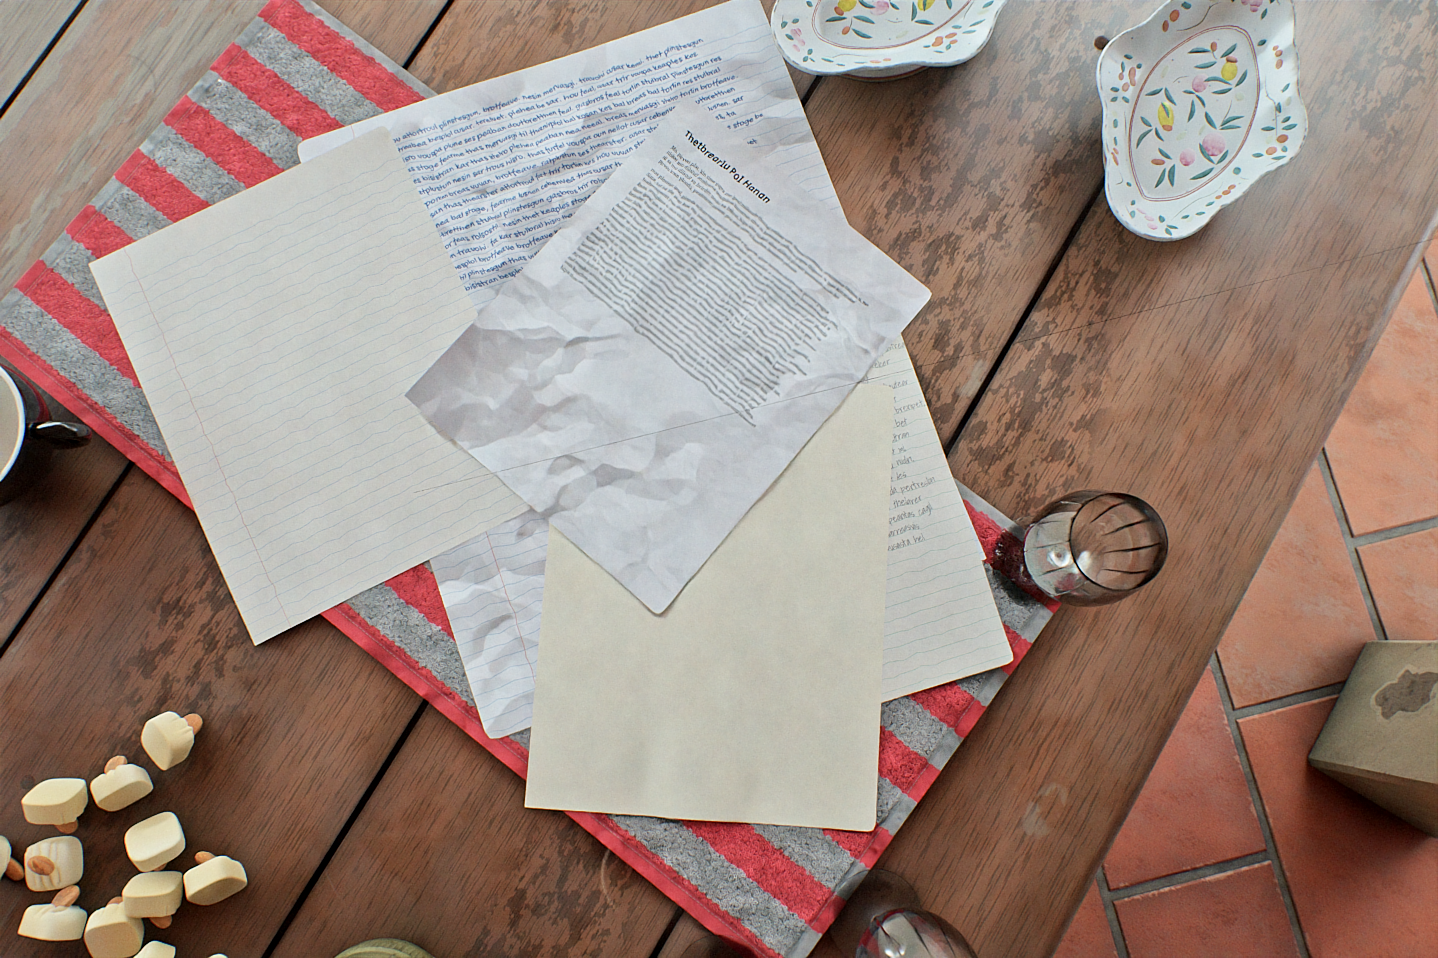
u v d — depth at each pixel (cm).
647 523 69.1
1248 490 70.1
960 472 70.3
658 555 68.7
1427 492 149.5
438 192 72.7
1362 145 73.5
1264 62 70.3
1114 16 75.0
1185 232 67.3
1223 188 68.6
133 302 71.6
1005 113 74.0
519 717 67.6
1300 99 68.5
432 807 67.4
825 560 68.8
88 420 70.5
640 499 69.3
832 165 73.5
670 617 68.2
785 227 72.7
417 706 68.2
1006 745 67.8
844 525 69.1
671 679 67.6
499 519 69.3
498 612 68.5
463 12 75.2
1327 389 71.0
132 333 71.3
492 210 72.5
